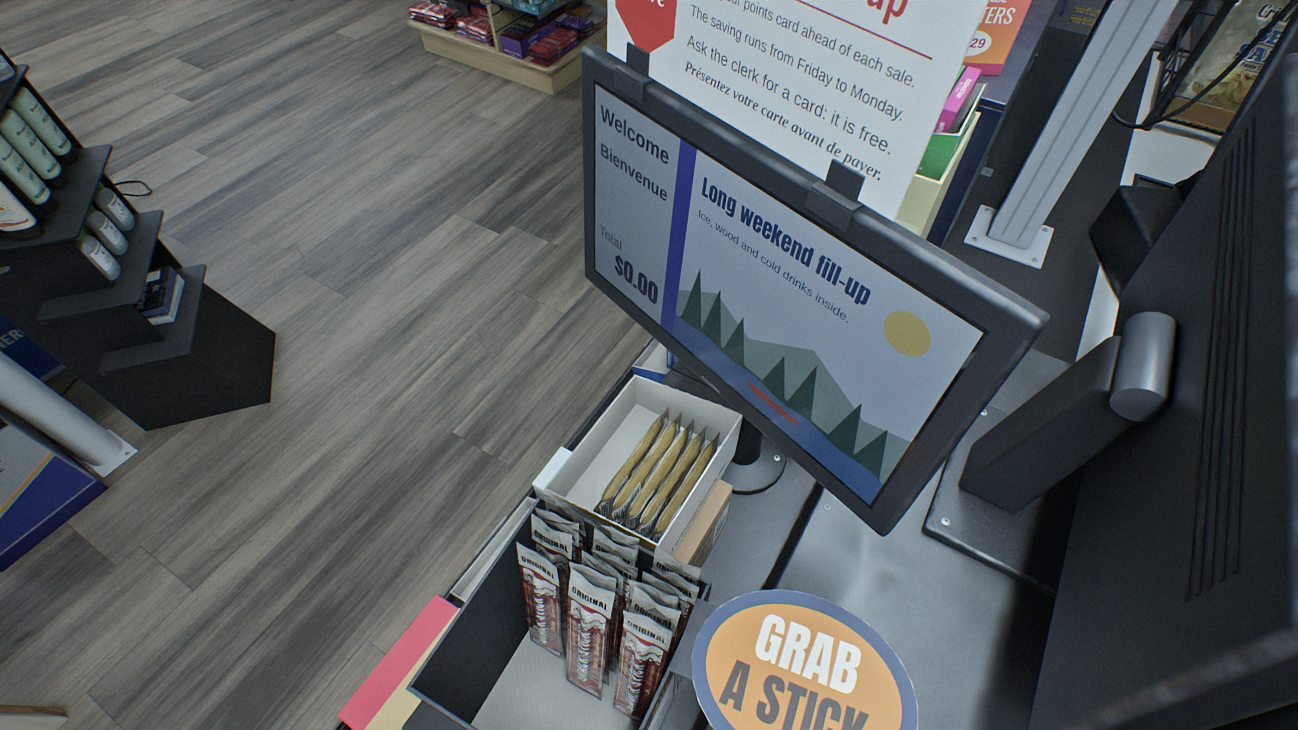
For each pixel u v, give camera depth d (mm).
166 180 2622
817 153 383
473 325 2151
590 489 646
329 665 1491
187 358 1725
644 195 524
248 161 2710
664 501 602
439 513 1730
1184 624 290
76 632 1530
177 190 2582
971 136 629
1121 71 786
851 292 404
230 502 1743
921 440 418
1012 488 568
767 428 547
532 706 609
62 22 3476
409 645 737
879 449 452
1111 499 446
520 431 1894
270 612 1564
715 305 521
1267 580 246
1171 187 1134
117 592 1590
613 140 521
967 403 377
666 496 602
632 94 472
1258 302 352
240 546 1666
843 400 457
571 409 1944
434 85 3111
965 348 360
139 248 1585
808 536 589
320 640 1525
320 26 3481
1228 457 312
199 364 1753
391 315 2174
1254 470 286
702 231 489
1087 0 1944
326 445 1857
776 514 737
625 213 558
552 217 2504
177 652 1505
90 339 1588
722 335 533
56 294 1471
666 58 441
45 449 1588
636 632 497
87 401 1943
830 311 426
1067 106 844
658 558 515
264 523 1706
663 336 608
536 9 2736
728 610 487
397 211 2516
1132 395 426
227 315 1931
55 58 3232
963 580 565
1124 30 757
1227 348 366
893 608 549
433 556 1656
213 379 1809
